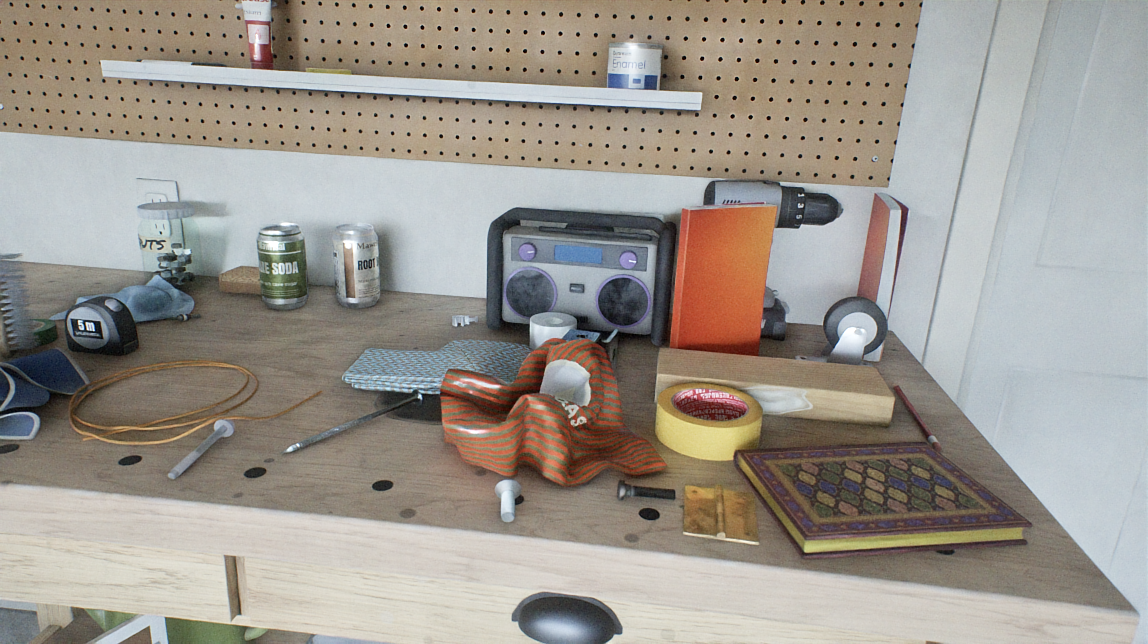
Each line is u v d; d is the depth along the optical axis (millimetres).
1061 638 569
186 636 1224
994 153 1051
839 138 1060
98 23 1144
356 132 1145
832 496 647
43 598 760
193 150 1214
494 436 663
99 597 751
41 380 831
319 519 623
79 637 1364
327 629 729
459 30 1080
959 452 781
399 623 716
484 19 1071
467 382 793
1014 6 994
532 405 694
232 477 674
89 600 754
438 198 1187
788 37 1029
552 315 1027
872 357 1019
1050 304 1270
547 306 1048
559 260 1027
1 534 741
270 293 1103
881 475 686
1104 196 1206
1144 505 1357
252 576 721
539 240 1023
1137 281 1243
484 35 1078
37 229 1293
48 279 1213
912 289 1137
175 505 636
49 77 1180
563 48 1070
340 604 718
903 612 580
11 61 1180
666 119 1081
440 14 1077
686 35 1044
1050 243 1238
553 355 796
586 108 1091
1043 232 1237
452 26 1080
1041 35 1014
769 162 1082
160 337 992
